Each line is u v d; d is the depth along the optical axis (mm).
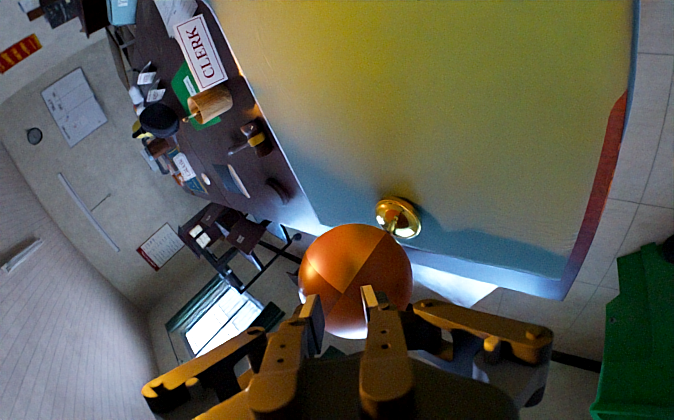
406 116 329
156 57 723
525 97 203
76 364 1311
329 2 265
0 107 1478
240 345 84
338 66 338
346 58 320
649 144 388
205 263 4791
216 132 799
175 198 4381
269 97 490
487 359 55
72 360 1296
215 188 1326
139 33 682
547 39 146
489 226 352
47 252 1976
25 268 1356
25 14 872
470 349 66
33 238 1774
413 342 90
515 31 164
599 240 729
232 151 744
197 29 430
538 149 228
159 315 3890
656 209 447
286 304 3063
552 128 200
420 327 88
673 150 316
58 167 2567
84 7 1492
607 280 767
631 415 248
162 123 913
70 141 2656
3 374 505
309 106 438
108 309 2773
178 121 970
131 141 3547
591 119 159
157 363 2861
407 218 434
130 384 1883
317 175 578
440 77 258
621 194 562
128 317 3248
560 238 265
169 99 916
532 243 309
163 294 4345
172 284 4489
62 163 2616
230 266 4315
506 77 204
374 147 410
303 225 833
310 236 2867
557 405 1003
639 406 237
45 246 1994
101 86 2870
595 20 97
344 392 52
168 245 4366
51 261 1971
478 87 235
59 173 2545
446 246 451
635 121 400
